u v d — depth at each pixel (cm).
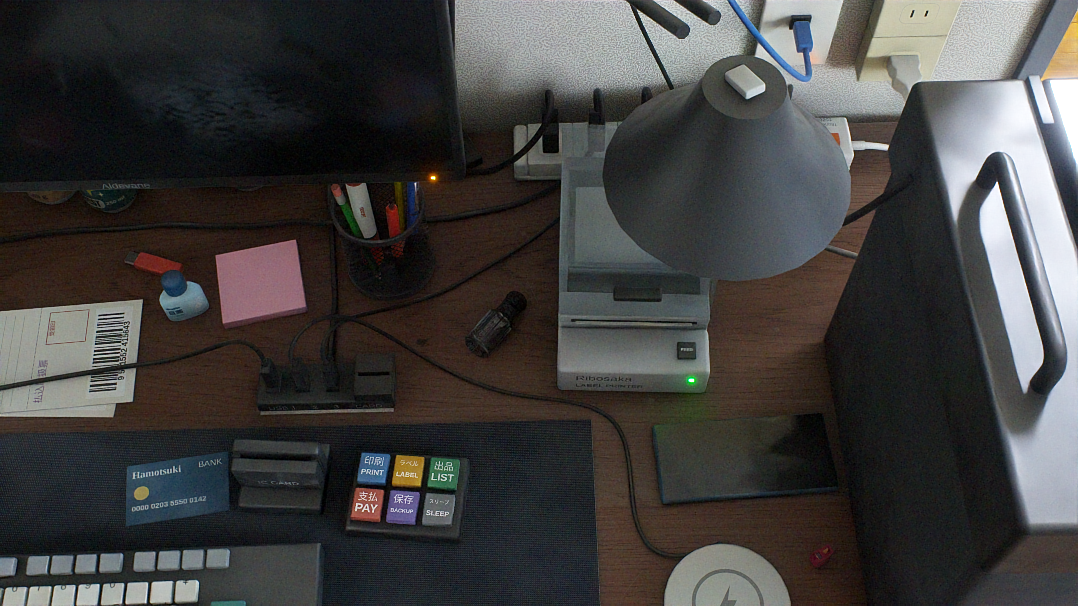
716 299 106.2
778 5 103.2
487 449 98.6
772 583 91.8
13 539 95.2
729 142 54.6
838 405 98.5
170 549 92.1
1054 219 69.8
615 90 113.8
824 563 93.4
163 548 94.6
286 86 82.6
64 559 91.1
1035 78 75.5
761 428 98.6
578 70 111.2
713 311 105.6
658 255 58.0
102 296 107.5
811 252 57.9
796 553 93.8
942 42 105.7
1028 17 106.2
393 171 91.4
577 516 95.4
